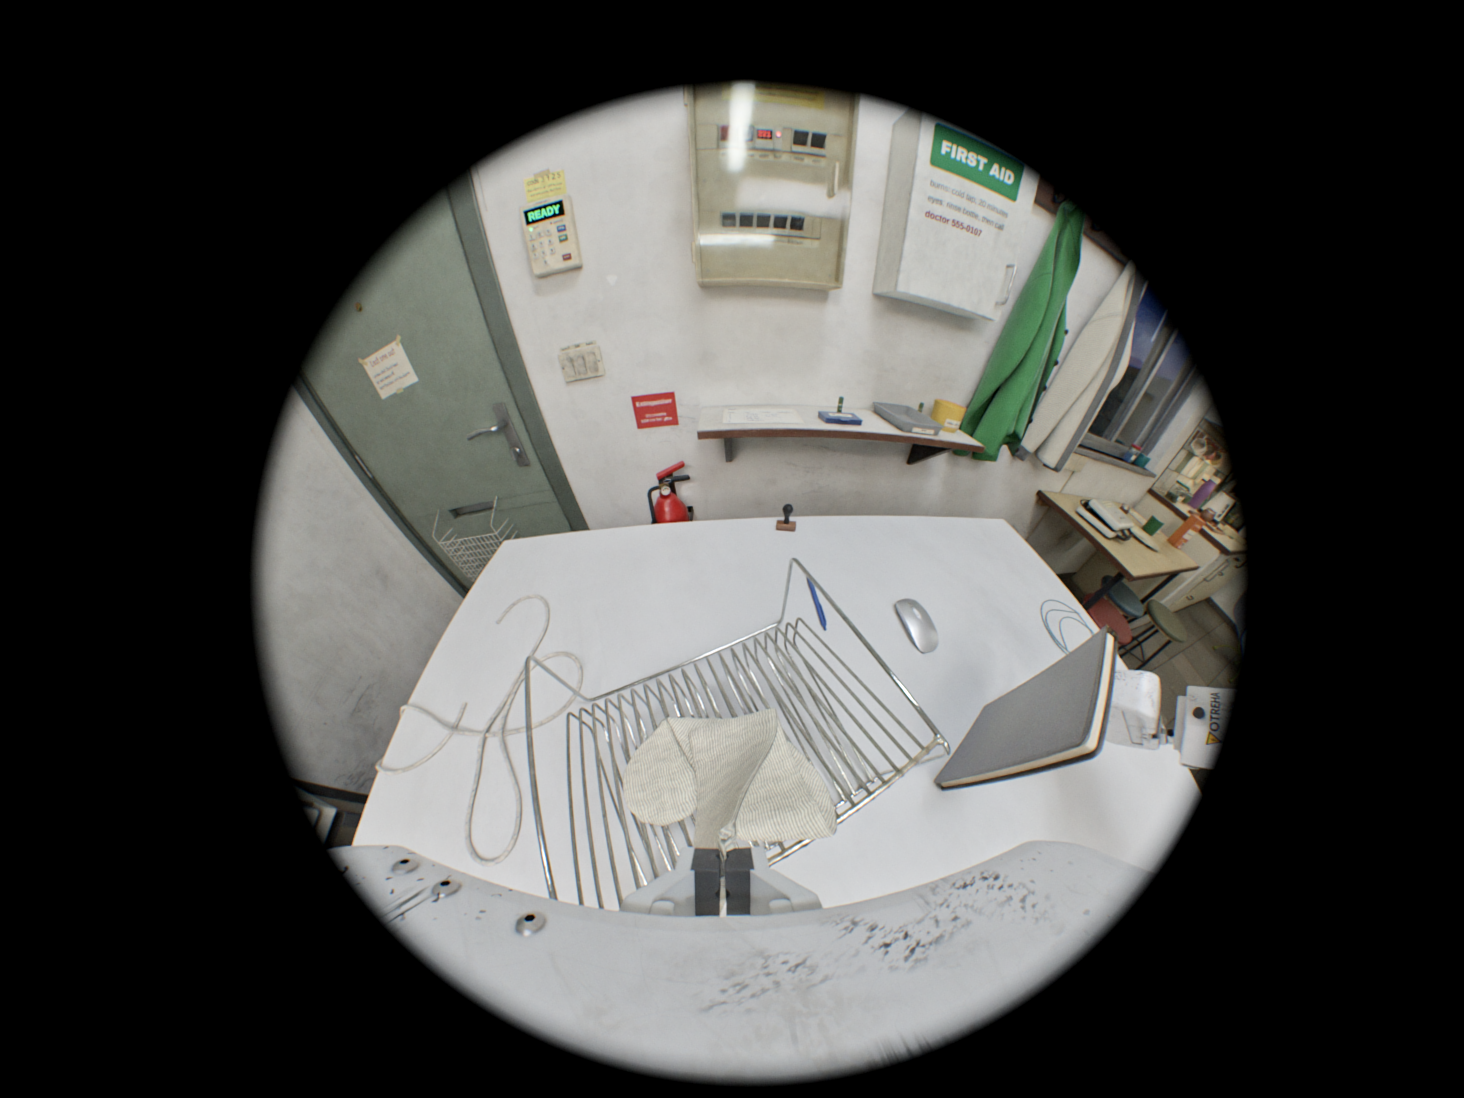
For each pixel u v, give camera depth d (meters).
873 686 0.403
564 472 0.812
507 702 0.361
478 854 0.218
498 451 0.718
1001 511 1.093
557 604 0.507
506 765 0.298
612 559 0.594
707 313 0.549
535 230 0.324
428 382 0.502
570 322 0.509
